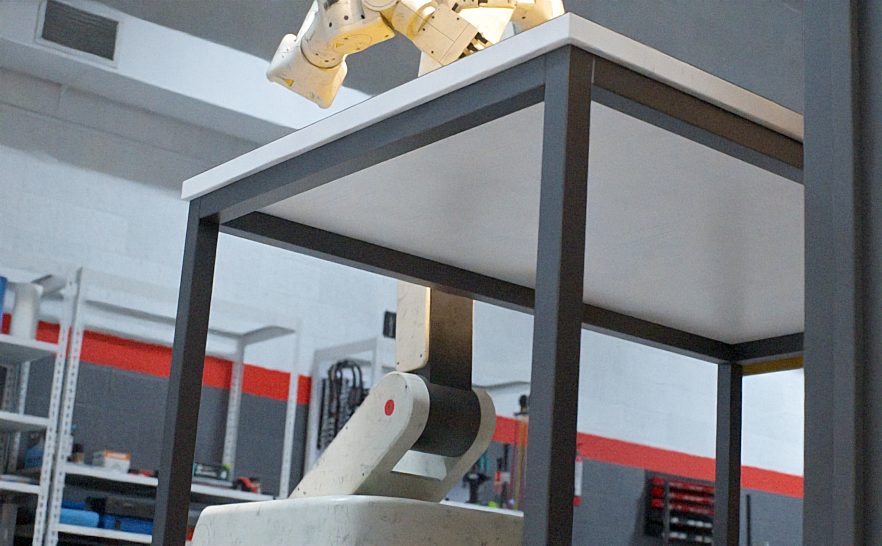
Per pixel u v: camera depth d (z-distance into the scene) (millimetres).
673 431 10037
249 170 2128
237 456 7944
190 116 7961
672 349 2881
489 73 1730
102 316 7518
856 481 1357
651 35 10603
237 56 7894
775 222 2195
